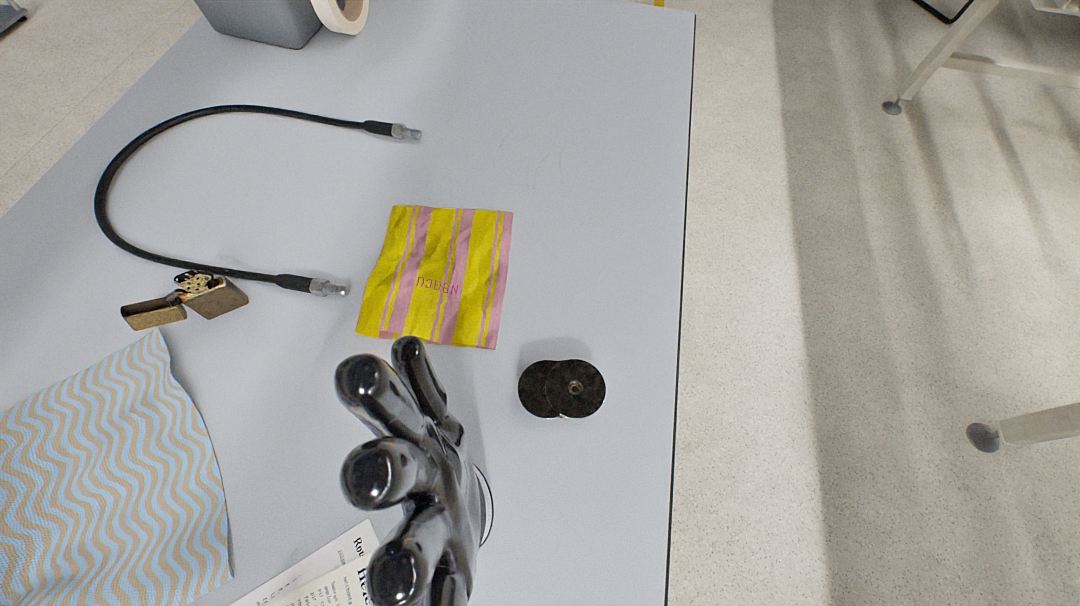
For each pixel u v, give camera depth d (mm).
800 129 1708
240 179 469
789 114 1746
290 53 571
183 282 347
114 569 296
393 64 570
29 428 336
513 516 329
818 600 978
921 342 1293
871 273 1402
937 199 1566
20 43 1738
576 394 345
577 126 531
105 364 368
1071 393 1239
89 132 490
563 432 360
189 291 356
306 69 557
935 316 1337
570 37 614
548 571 314
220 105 520
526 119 532
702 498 1066
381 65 568
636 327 407
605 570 315
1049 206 1575
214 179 467
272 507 325
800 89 1824
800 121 1730
